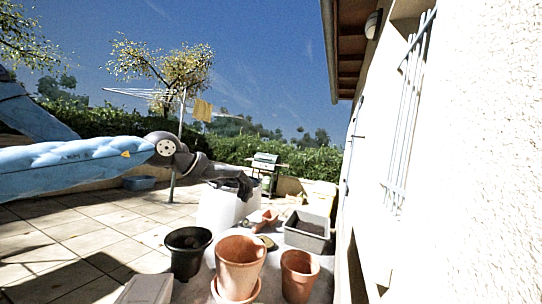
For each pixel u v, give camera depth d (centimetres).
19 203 234.5
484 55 18.9
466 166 19.0
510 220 13.5
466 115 20.3
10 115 48.8
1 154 20.3
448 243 19.9
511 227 13.4
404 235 31.3
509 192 13.9
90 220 219.3
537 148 12.5
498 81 16.6
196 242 52.0
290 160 515.0
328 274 60.5
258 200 135.1
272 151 518.3
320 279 57.5
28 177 21.2
